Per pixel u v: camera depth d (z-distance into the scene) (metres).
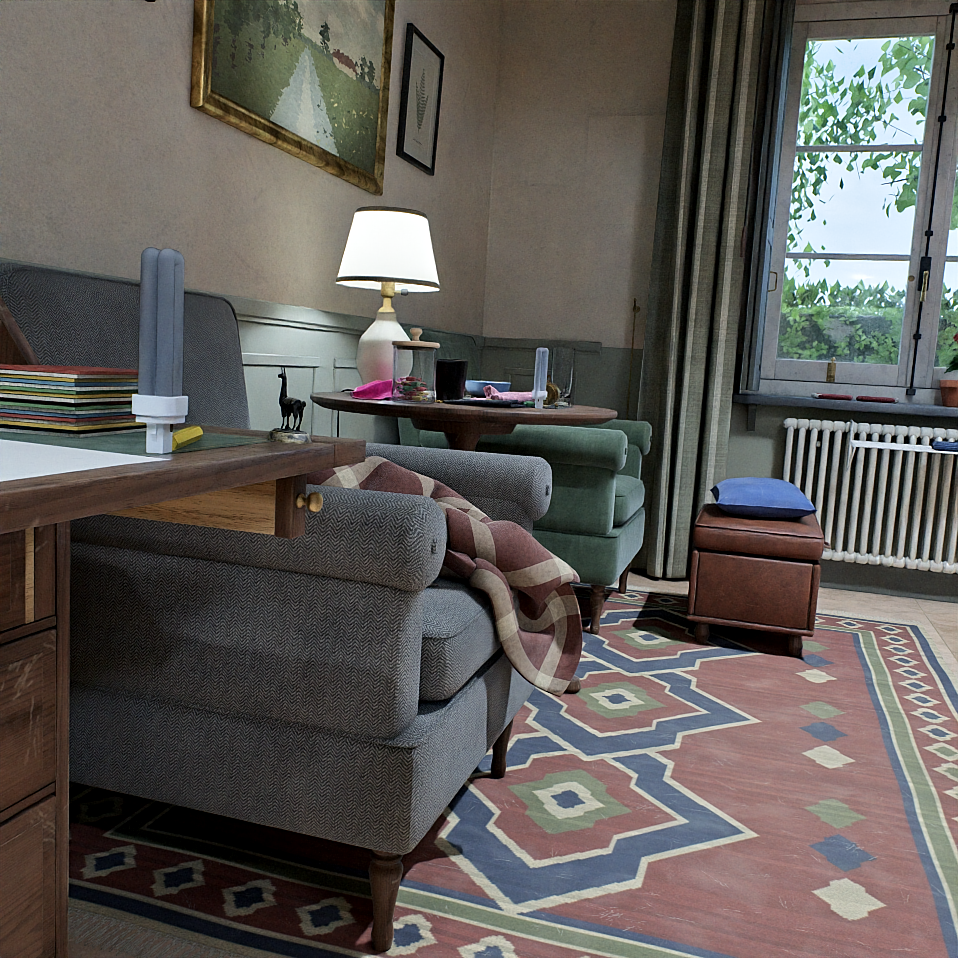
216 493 0.900
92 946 1.285
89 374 0.761
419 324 3.425
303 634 1.234
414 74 3.110
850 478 3.784
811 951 1.361
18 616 0.951
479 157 3.918
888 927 1.433
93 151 1.734
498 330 4.160
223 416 1.855
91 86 1.714
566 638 1.629
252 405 2.356
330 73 2.548
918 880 1.576
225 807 1.299
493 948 1.324
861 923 1.439
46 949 1.036
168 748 1.316
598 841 1.643
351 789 1.235
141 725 1.326
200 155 2.052
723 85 3.522
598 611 2.924
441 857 1.559
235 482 0.681
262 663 1.257
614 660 2.684
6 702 0.944
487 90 3.939
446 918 1.389
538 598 1.588
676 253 3.636
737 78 3.517
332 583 1.213
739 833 1.702
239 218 2.222
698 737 2.146
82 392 0.754
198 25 1.974
